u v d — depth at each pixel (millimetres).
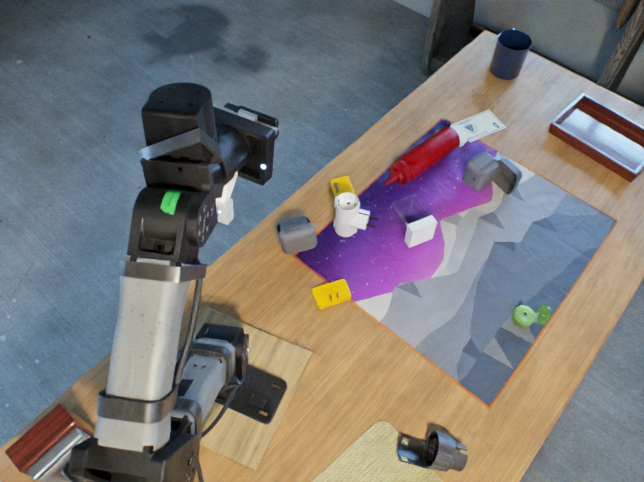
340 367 912
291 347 921
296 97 2620
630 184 1147
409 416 868
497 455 835
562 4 2441
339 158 1175
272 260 1028
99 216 2208
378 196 1117
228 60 2770
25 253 2103
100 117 2529
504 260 1034
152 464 459
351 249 1043
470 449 840
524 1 2557
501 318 966
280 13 3005
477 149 1195
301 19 2976
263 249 1042
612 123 1239
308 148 2434
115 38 2865
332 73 2723
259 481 810
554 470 1682
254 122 615
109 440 465
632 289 1003
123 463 463
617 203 1117
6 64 2740
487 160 1088
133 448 463
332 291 975
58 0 3060
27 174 2329
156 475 458
